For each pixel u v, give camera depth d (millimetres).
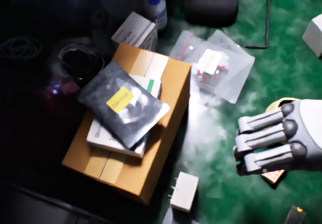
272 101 599
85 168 456
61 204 316
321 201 539
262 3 669
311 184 548
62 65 646
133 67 503
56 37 668
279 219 533
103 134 448
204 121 594
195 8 632
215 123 591
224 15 634
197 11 635
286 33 644
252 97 604
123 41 564
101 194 561
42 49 648
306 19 652
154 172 488
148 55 509
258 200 544
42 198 318
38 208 315
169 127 486
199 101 607
